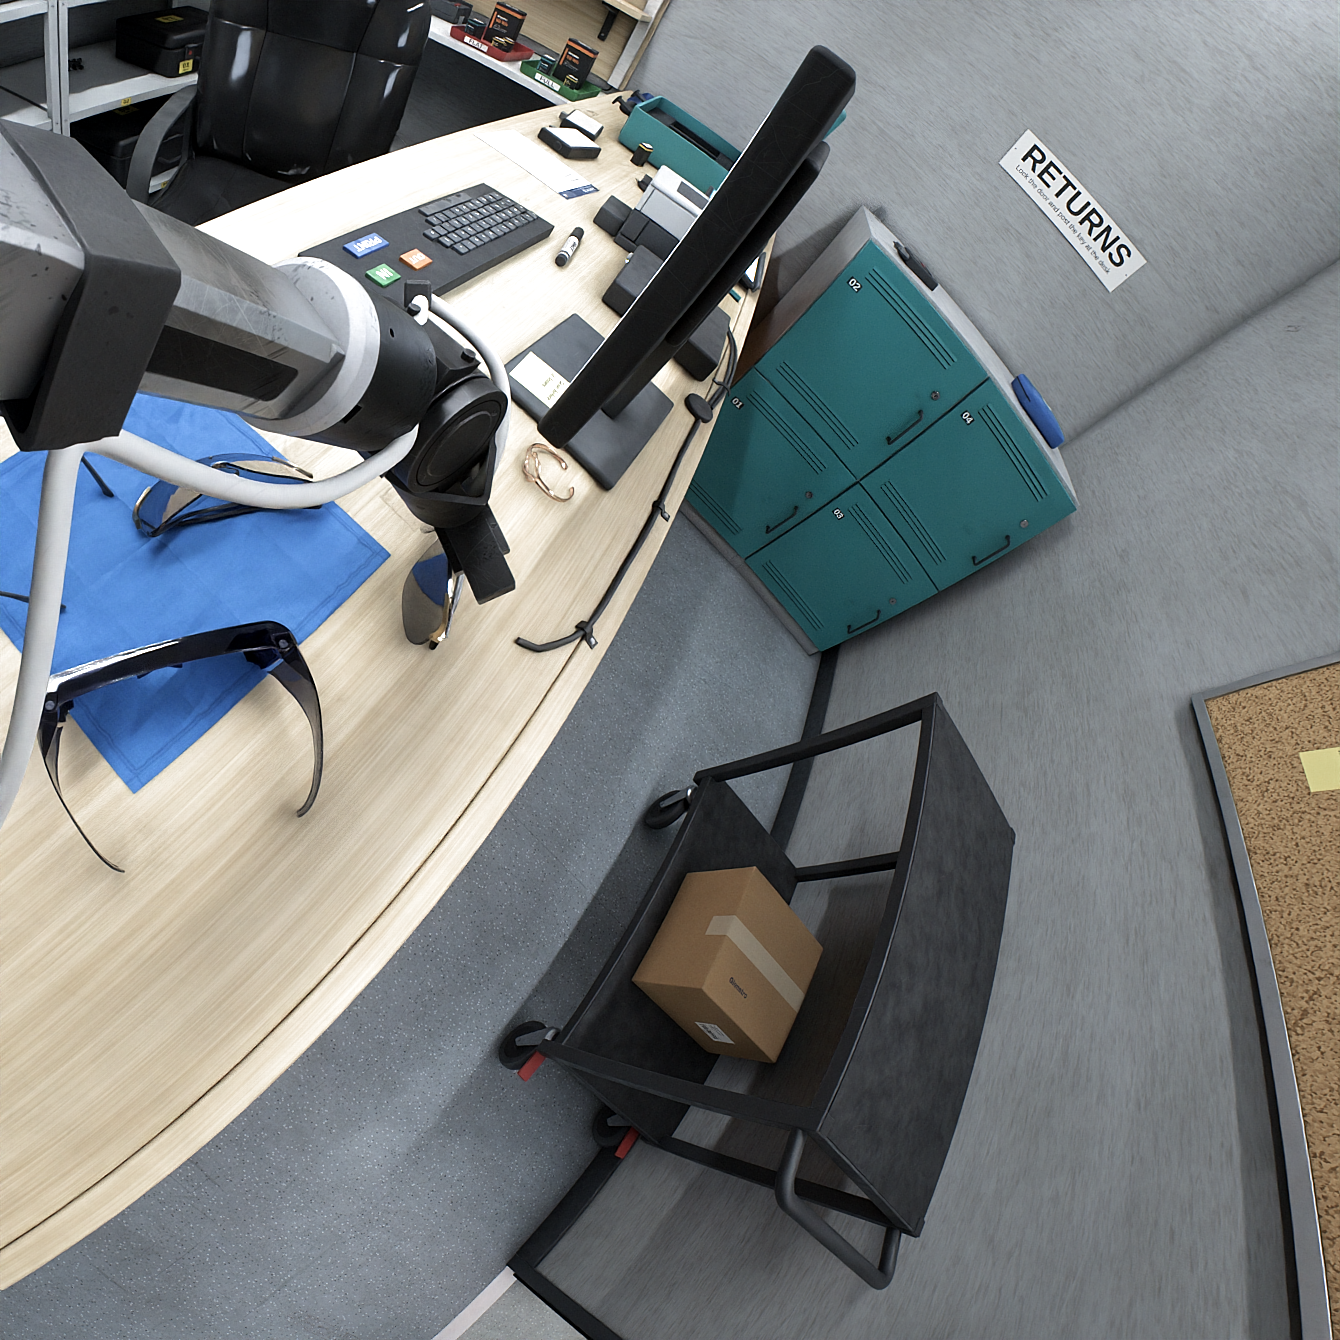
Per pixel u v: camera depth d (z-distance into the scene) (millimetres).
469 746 418
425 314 234
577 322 647
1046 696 585
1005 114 518
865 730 749
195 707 411
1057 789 463
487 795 402
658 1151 779
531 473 540
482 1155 916
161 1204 847
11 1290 704
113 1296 724
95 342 111
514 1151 918
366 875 371
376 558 478
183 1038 315
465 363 219
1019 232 640
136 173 1223
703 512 1690
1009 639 768
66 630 425
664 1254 533
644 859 1250
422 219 698
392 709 425
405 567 478
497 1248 794
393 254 646
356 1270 780
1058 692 554
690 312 369
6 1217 245
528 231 719
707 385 661
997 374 745
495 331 630
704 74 1170
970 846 488
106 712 403
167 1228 820
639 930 974
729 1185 565
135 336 117
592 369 347
